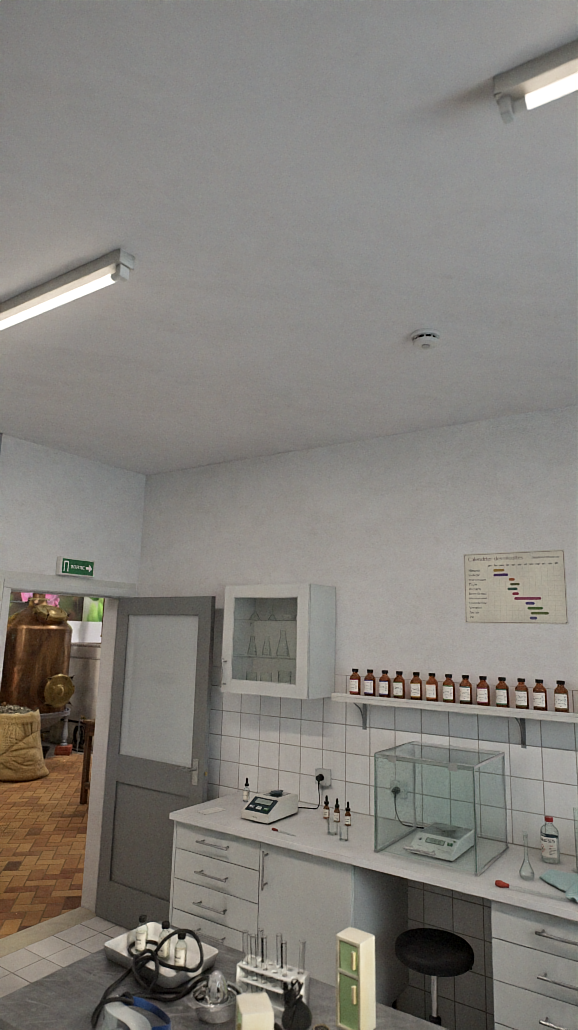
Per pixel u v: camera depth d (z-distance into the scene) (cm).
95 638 1186.9
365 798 346.4
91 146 156.4
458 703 323.5
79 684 1017.6
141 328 250.4
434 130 148.8
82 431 383.7
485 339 252.2
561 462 318.6
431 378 291.7
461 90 137.7
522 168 160.1
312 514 396.8
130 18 123.4
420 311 231.8
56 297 216.3
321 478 397.6
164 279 215.0
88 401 332.6
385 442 376.5
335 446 395.7
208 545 440.6
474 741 319.5
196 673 402.8
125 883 409.4
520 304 225.2
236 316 238.9
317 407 332.8
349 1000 159.9
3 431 387.7
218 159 159.7
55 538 417.5
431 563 347.9
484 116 144.4
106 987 176.0
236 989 169.2
